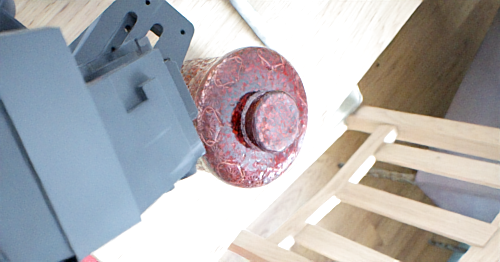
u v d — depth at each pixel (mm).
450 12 1775
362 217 1812
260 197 554
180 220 506
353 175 926
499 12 1426
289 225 901
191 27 303
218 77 386
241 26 485
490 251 721
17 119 140
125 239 479
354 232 1810
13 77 141
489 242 734
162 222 495
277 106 397
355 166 939
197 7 456
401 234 1963
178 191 496
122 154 172
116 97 173
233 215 540
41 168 145
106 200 163
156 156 186
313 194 1651
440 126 900
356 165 940
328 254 830
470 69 1427
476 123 1347
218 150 400
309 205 922
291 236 882
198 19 459
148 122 184
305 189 1626
